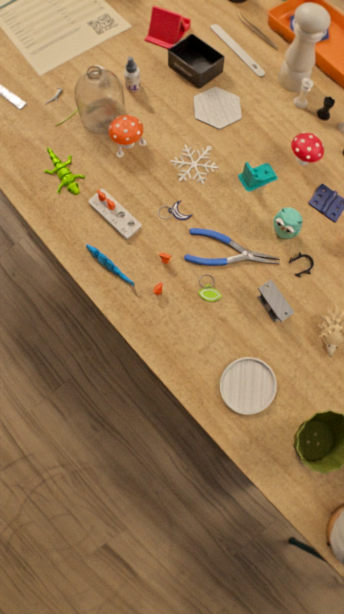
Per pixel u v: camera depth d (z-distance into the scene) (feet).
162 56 2.921
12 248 5.761
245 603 4.777
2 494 5.102
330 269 2.584
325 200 2.662
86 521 5.035
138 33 2.974
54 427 5.281
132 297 2.562
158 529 5.009
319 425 2.389
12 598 4.799
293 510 2.299
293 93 2.847
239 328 2.518
